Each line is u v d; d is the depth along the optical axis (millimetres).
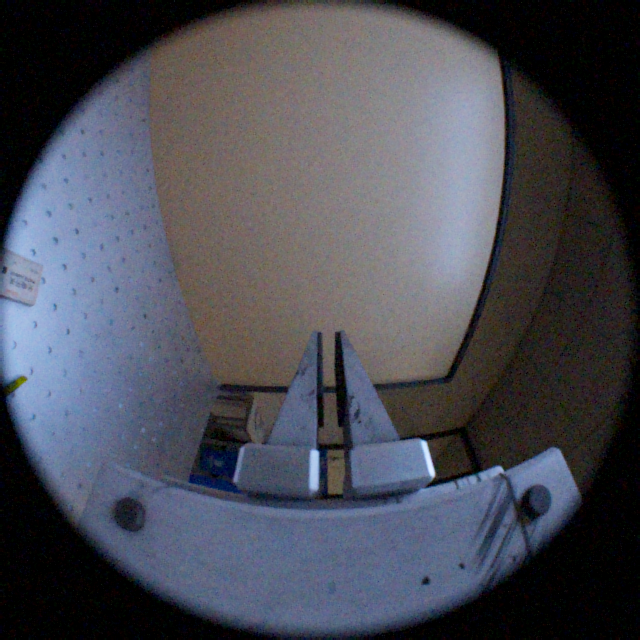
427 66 254
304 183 454
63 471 140
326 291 612
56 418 165
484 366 1584
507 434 1437
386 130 373
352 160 421
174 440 498
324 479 1929
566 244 858
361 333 692
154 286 481
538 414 1111
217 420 2046
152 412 434
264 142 395
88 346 267
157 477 381
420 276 580
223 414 1963
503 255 1041
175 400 542
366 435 50
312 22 199
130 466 307
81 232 234
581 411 690
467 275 570
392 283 594
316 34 224
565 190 709
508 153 345
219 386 830
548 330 1113
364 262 563
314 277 589
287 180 449
